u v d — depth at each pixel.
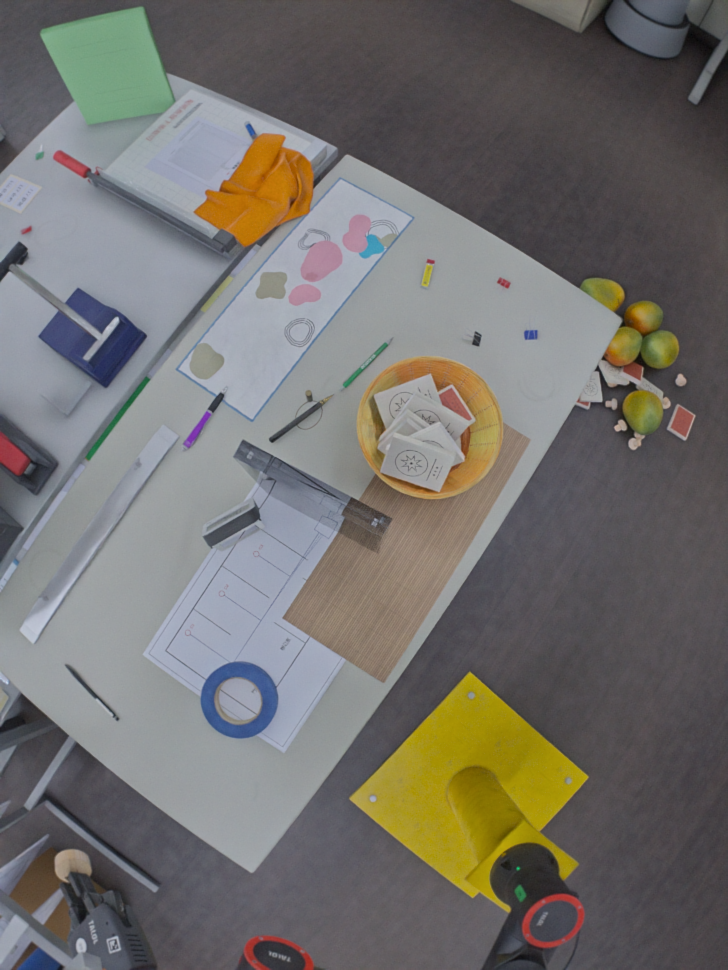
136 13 0.898
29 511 1.010
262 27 2.181
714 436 1.809
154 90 1.120
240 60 2.133
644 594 1.707
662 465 1.789
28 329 1.083
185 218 1.099
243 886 1.528
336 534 0.991
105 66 1.023
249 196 1.069
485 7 2.224
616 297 1.785
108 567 0.982
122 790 1.584
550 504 1.763
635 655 1.670
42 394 1.055
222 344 1.062
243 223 1.075
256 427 1.032
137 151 1.138
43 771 1.589
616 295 1.784
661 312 1.786
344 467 1.018
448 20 2.195
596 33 2.207
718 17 2.042
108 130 1.187
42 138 1.188
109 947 0.505
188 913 1.504
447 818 1.565
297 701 0.940
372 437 0.987
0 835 1.536
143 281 1.101
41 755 1.599
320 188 1.133
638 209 1.987
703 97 2.141
